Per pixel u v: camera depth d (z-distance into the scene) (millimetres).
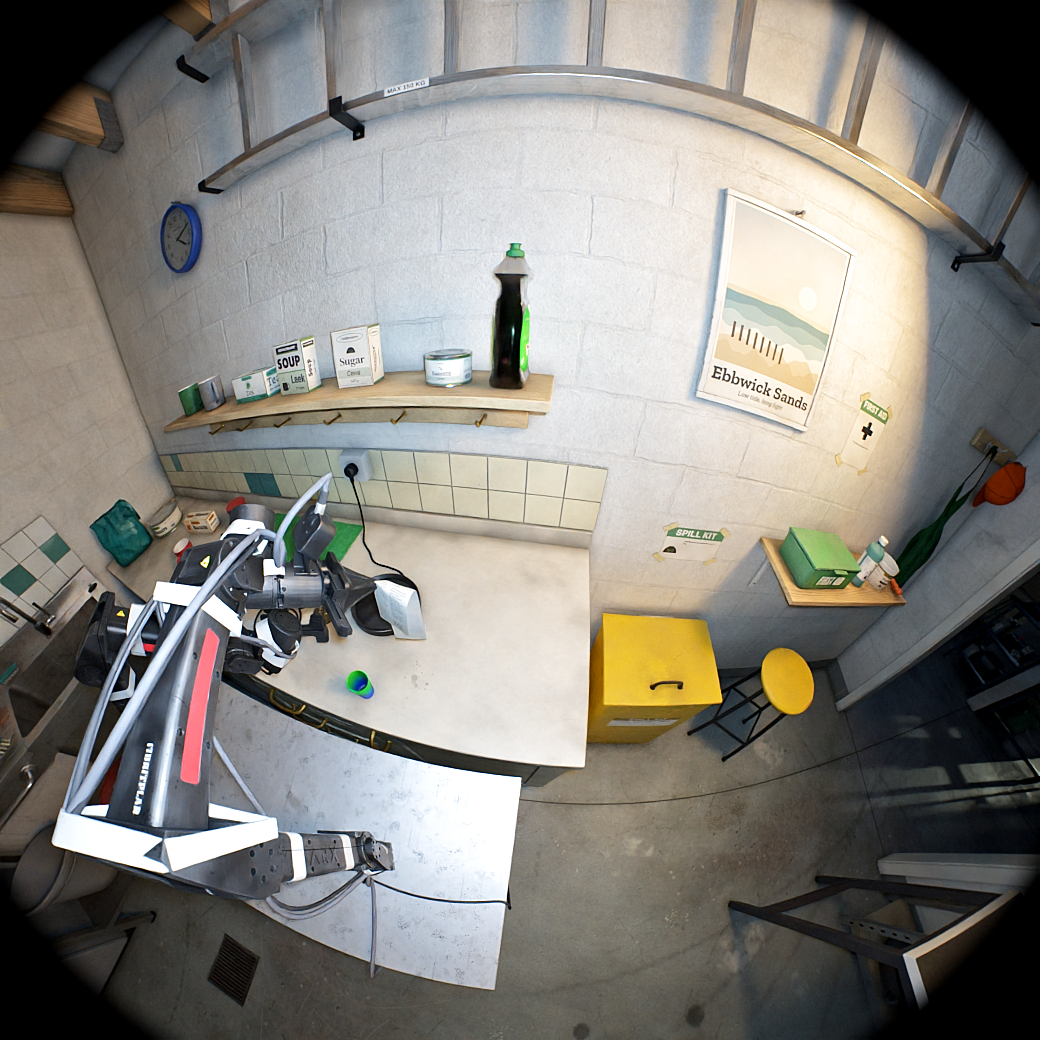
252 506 284
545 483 822
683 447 700
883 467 545
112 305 421
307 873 135
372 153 307
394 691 591
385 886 261
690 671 909
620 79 156
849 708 1089
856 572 585
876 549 559
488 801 412
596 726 1033
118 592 747
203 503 1063
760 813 817
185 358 630
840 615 1012
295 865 129
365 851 245
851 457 572
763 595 986
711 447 683
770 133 162
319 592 335
